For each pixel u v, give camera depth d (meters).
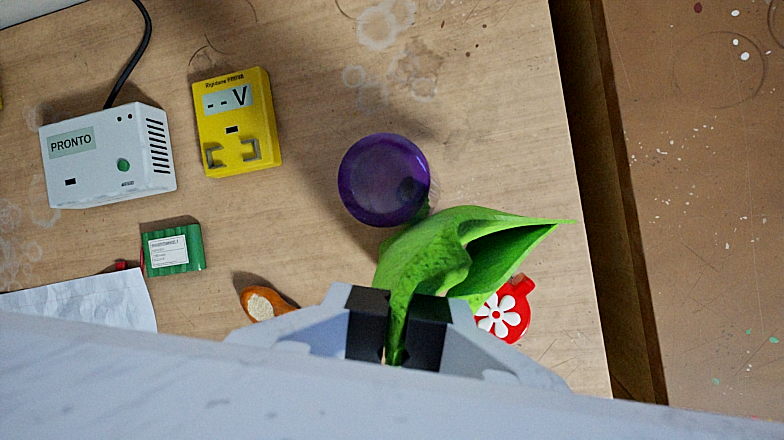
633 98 0.320
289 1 0.402
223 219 0.422
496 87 0.361
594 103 0.395
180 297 0.435
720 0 0.306
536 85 0.354
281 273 0.409
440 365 0.082
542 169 0.354
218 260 0.424
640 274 0.333
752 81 0.303
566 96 0.489
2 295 0.483
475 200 0.367
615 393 0.475
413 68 0.377
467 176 0.368
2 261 0.487
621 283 0.400
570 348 0.352
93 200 0.409
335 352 0.079
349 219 0.393
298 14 0.400
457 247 0.086
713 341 0.311
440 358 0.082
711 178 0.310
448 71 0.370
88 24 0.454
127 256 0.448
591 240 0.480
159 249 0.421
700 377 0.314
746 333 0.306
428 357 0.082
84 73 0.456
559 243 0.352
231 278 0.421
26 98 0.474
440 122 0.372
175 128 0.432
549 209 0.354
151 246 0.423
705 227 0.311
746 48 0.303
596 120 0.397
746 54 0.303
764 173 0.302
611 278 0.428
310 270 0.402
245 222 0.417
